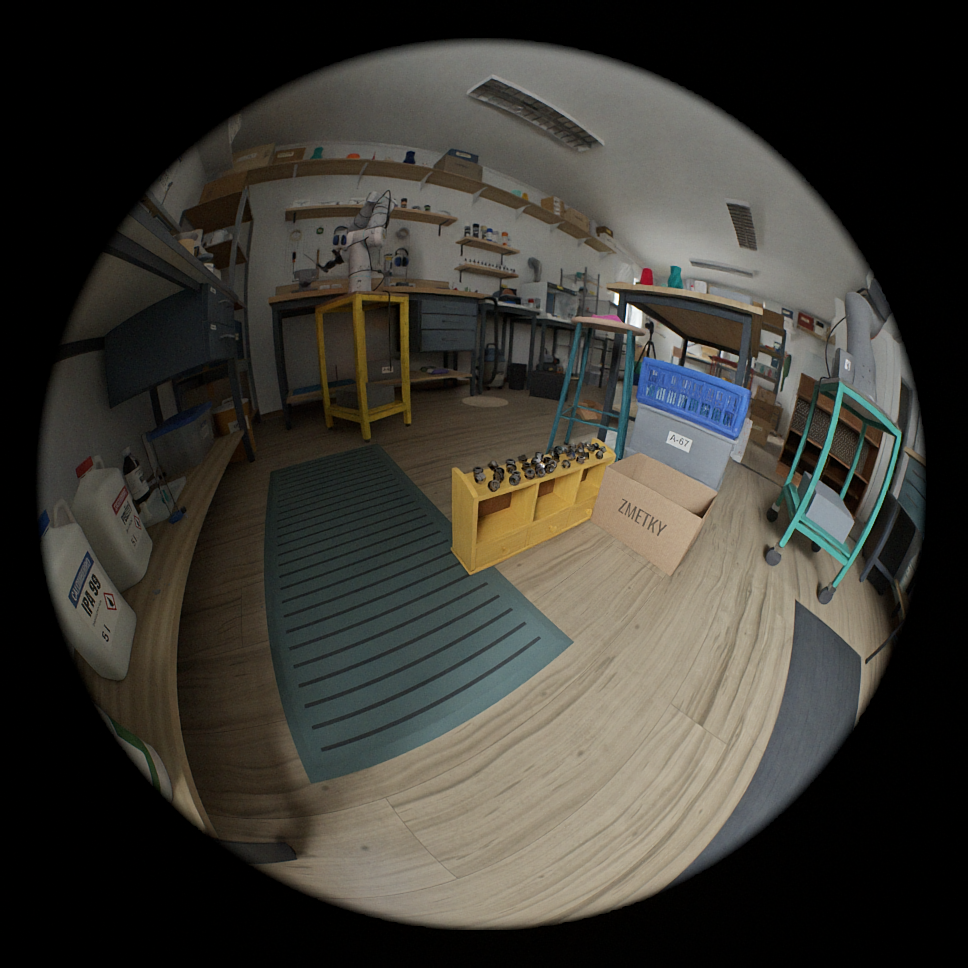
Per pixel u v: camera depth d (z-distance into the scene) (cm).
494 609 54.9
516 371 259.0
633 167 103.9
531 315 231.8
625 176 124.6
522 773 25.7
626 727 30.5
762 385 316.9
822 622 29.5
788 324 205.1
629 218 216.1
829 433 32.9
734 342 123.1
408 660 43.2
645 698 34.8
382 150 101.7
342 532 73.1
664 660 41.1
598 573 64.5
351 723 30.4
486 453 126.1
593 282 319.8
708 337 148.7
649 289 89.6
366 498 89.0
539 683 40.5
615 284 102.0
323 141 64.6
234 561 56.6
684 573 62.2
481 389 239.3
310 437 140.8
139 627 15.0
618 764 24.5
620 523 73.9
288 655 38.6
